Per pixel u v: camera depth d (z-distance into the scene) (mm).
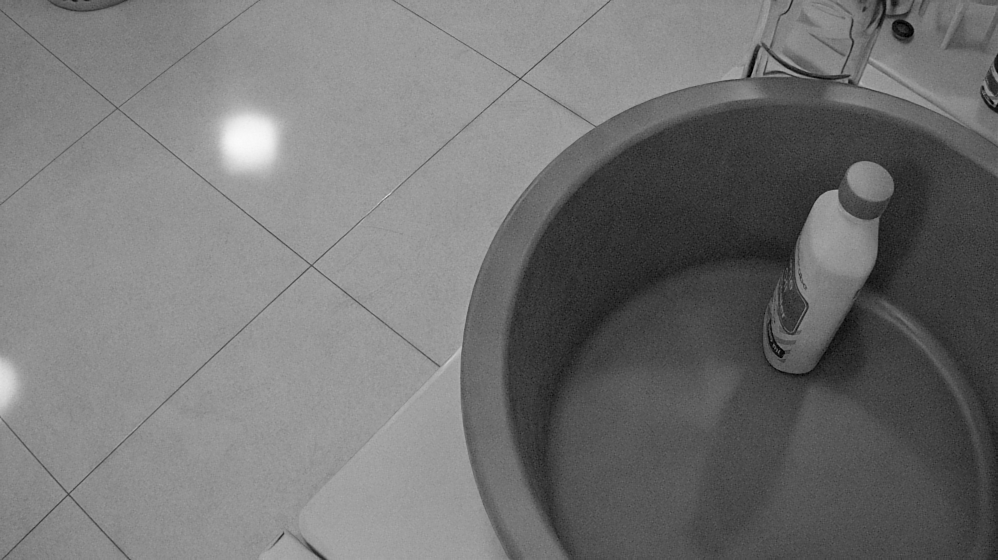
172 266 1942
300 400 1804
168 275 1931
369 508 750
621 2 2333
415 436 781
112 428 1764
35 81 2189
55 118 2132
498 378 611
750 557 729
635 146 711
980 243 741
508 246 659
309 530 740
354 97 2167
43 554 1636
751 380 804
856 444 777
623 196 738
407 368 1842
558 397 787
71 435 1754
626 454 771
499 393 606
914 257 793
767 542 735
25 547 1641
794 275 730
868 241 668
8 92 2173
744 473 764
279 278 1933
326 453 1754
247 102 2157
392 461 770
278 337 1868
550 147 2106
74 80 2190
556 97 2177
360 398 1809
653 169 740
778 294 778
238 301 1905
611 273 789
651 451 772
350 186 2046
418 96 2171
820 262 683
